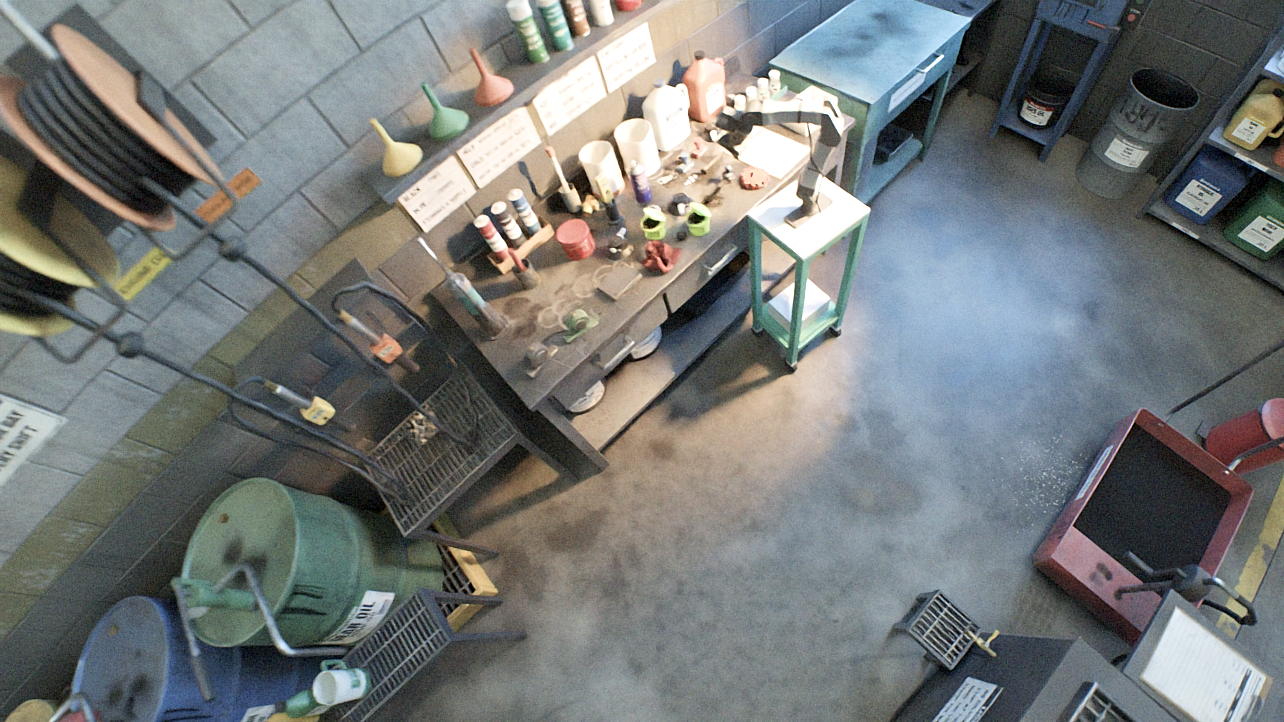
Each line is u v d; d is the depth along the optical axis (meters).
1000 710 1.115
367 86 1.277
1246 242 2.054
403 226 1.640
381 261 1.661
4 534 1.168
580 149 1.967
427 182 1.597
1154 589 1.329
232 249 0.928
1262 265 2.031
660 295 1.757
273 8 1.003
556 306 1.799
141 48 0.868
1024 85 2.619
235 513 1.564
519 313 1.821
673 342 2.444
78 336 1.088
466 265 1.896
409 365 1.697
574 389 1.767
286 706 1.347
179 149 0.815
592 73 1.761
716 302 2.498
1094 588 1.524
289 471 1.898
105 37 0.803
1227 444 1.704
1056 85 2.572
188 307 1.272
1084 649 1.041
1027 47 2.321
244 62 1.031
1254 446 1.580
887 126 2.863
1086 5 1.940
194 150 0.827
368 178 1.390
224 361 1.446
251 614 1.376
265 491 1.578
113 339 0.856
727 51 2.150
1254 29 1.673
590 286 1.808
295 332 1.476
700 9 1.891
